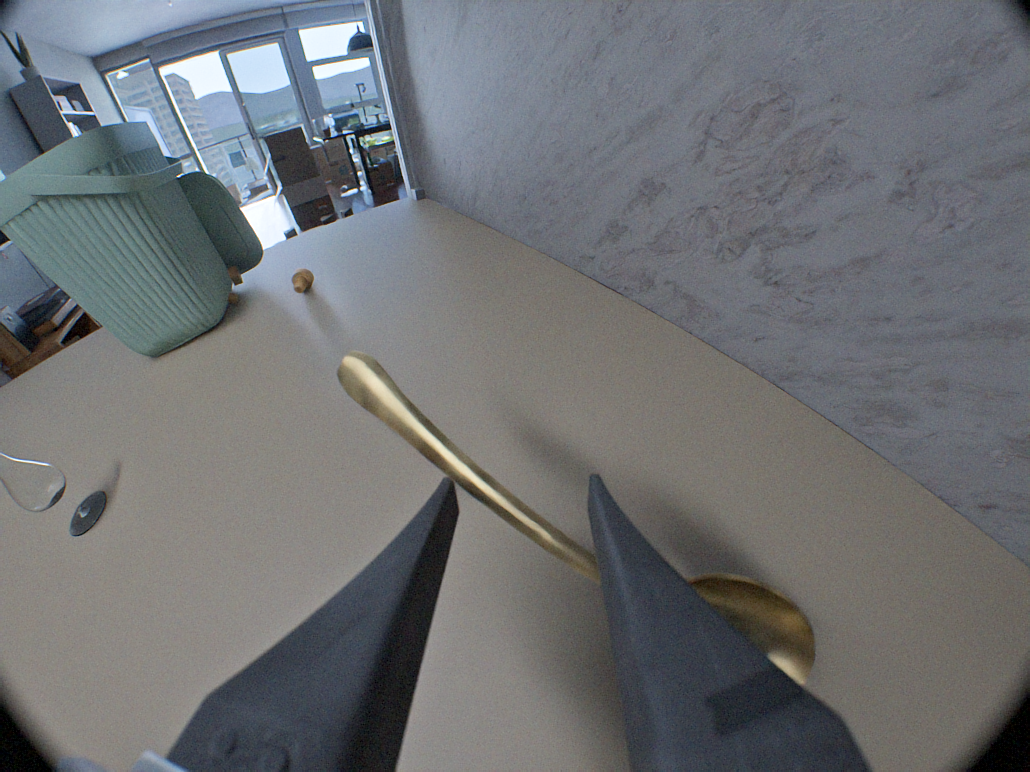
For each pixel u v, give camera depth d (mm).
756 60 175
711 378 300
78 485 235
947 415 161
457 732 130
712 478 228
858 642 130
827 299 215
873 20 109
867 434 222
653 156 285
